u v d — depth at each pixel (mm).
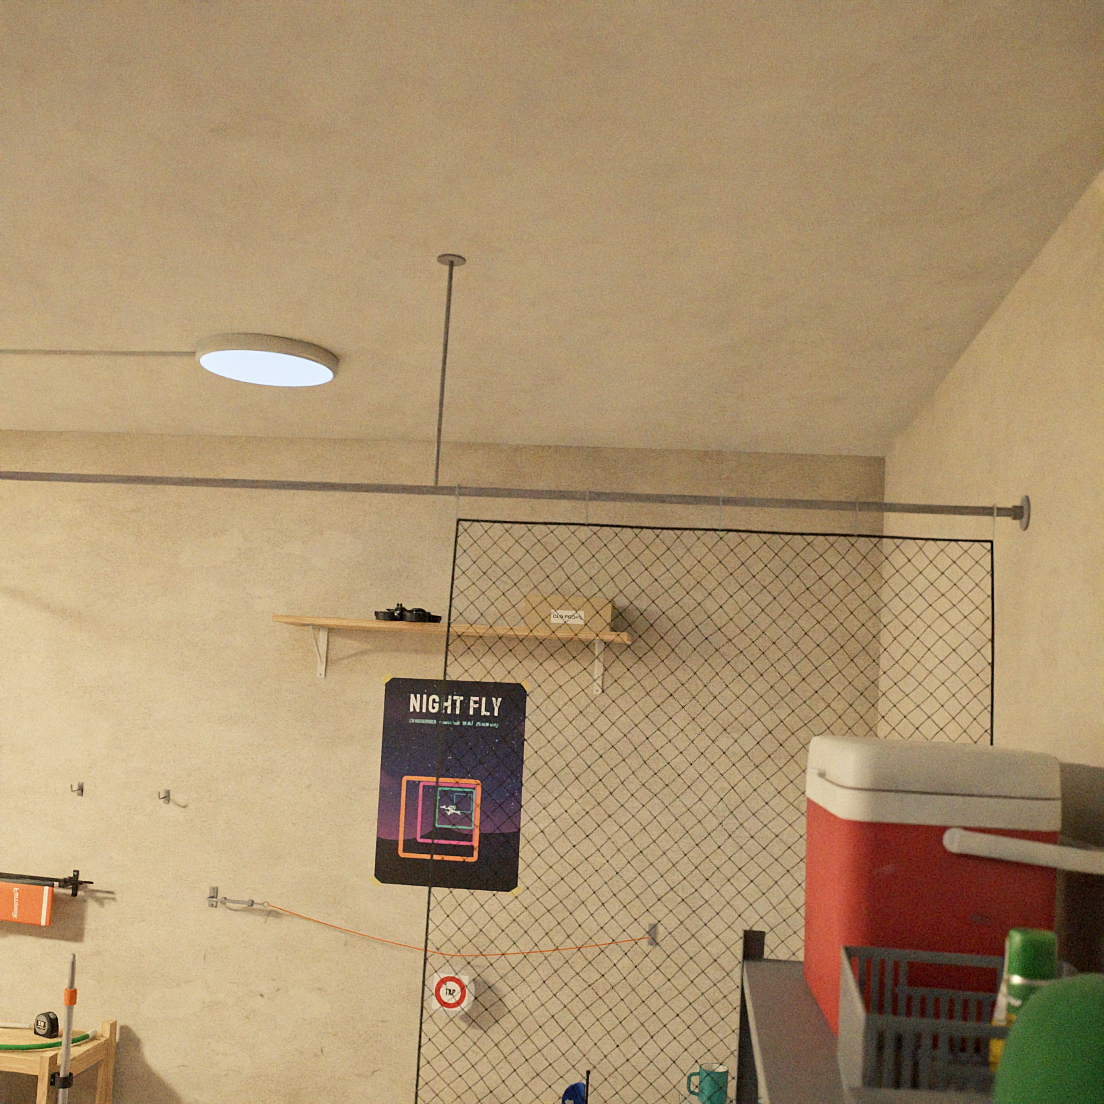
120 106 1505
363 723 3448
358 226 1878
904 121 1434
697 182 1647
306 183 1722
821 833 1511
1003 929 1313
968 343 2289
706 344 2405
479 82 1404
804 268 1950
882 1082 1062
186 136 1584
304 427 3426
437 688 3435
